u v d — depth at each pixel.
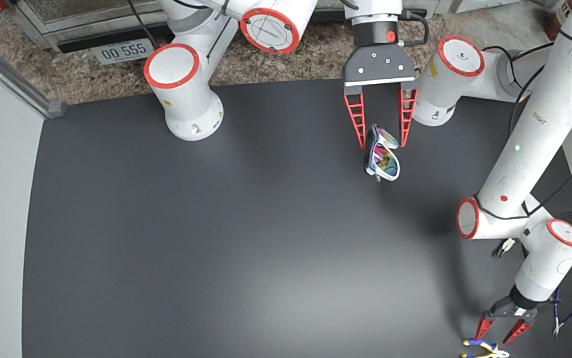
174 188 0.766
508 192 0.483
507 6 2.075
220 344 0.666
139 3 1.229
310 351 0.668
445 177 0.799
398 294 0.710
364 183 0.787
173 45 0.639
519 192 0.473
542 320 0.694
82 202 0.746
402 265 0.730
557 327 0.680
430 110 0.796
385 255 0.736
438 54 0.665
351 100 0.855
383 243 0.745
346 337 0.680
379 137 0.459
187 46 0.639
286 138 0.814
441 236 0.753
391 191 0.783
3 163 0.648
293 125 0.826
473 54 0.665
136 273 0.703
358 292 0.710
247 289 0.704
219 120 0.806
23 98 0.705
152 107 0.830
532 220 0.530
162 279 0.702
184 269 0.711
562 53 0.333
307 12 0.395
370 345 0.675
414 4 1.397
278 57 1.807
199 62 0.631
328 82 0.869
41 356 0.628
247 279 0.711
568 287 0.720
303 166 0.794
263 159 0.796
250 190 0.771
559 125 0.378
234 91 0.851
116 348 0.649
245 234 0.740
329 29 1.887
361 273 0.723
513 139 0.450
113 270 0.702
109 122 0.814
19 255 0.680
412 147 0.821
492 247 0.749
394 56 0.425
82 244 0.715
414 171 0.801
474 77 0.655
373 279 0.719
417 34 1.912
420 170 0.802
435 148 0.823
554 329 0.681
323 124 0.830
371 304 0.703
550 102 0.370
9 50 1.810
